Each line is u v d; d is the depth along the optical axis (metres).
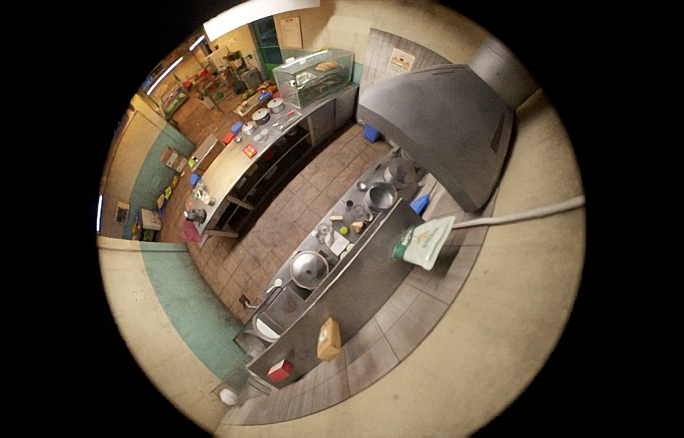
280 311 1.026
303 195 2.238
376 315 0.559
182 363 0.434
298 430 0.145
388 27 0.474
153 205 1.753
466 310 0.238
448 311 0.288
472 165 0.336
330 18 0.503
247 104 1.876
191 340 0.838
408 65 0.894
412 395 0.153
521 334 0.065
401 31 0.467
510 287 0.156
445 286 0.356
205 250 2.047
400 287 0.578
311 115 1.591
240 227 2.077
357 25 0.569
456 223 0.480
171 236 1.997
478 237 0.342
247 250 2.103
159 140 1.092
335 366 0.441
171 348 0.453
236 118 2.369
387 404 0.165
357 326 0.561
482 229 0.341
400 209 0.623
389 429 0.085
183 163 2.092
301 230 2.181
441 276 0.403
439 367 0.175
